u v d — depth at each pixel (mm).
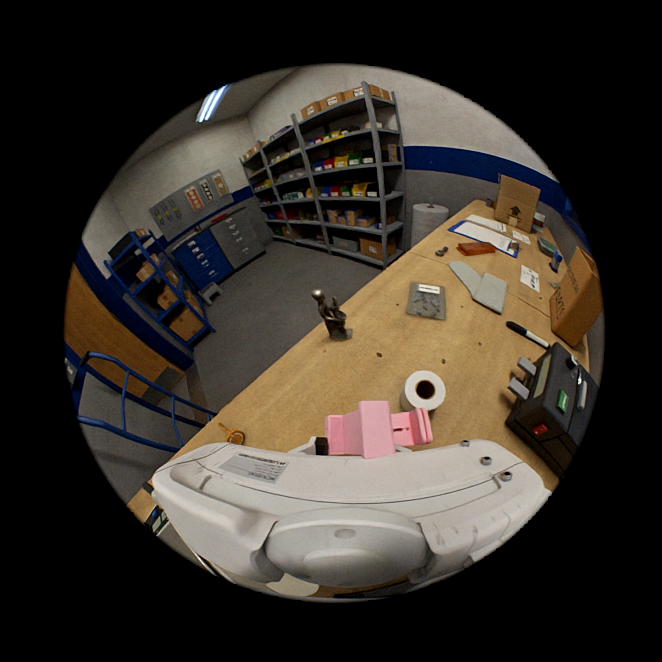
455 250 491
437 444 205
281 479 68
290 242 3182
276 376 335
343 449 140
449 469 63
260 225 3135
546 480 85
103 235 649
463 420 214
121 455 278
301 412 281
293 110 1161
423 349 306
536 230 556
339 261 2286
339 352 341
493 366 248
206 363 1633
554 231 474
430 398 202
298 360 349
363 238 1882
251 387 330
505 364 242
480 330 299
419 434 142
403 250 1942
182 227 2092
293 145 1709
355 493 59
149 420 596
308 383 313
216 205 2307
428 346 307
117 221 993
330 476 72
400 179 1331
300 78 630
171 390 1496
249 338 1718
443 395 199
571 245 280
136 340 1049
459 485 52
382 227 1494
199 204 2059
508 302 320
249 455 87
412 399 207
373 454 89
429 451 85
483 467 55
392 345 326
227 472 66
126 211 1160
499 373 237
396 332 342
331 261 2329
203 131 1230
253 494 56
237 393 1338
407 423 167
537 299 299
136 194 1141
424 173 1123
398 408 254
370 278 1915
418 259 487
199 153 1500
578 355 170
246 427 278
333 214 1858
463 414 220
